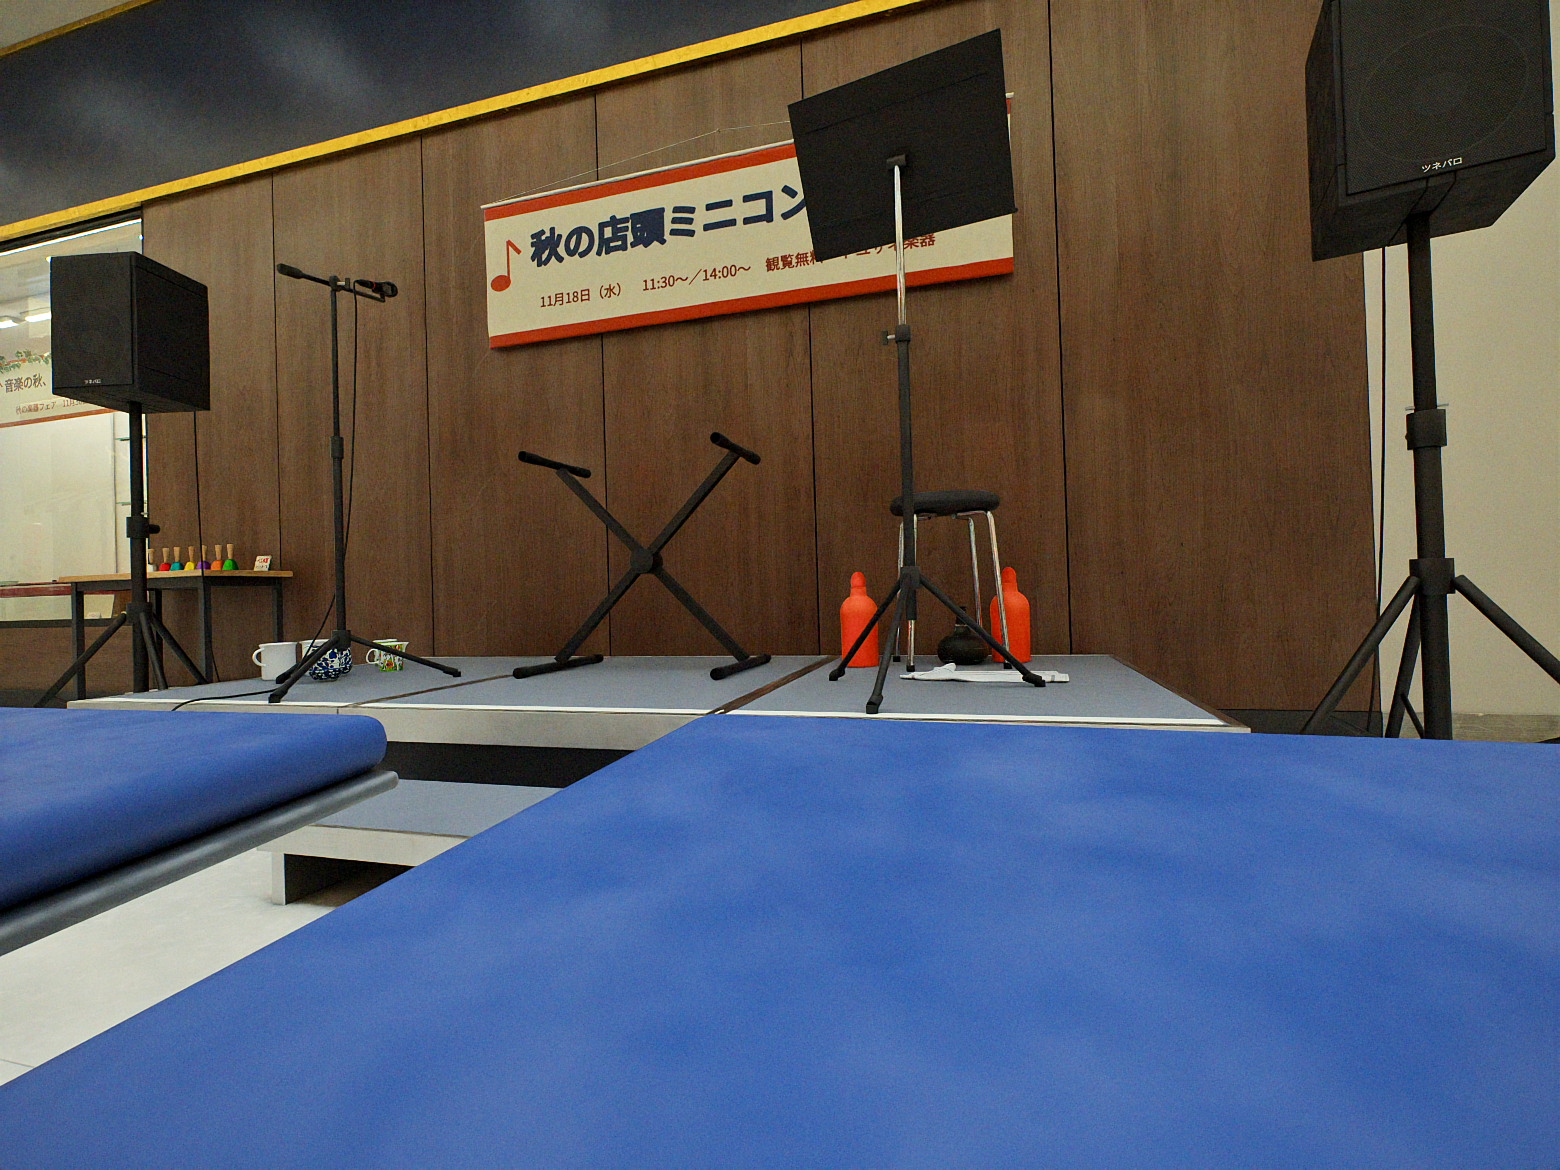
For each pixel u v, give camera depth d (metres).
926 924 0.147
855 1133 0.096
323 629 3.400
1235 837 0.181
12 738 0.363
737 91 2.818
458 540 3.185
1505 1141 0.089
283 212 3.475
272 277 3.494
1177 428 2.379
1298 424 2.282
